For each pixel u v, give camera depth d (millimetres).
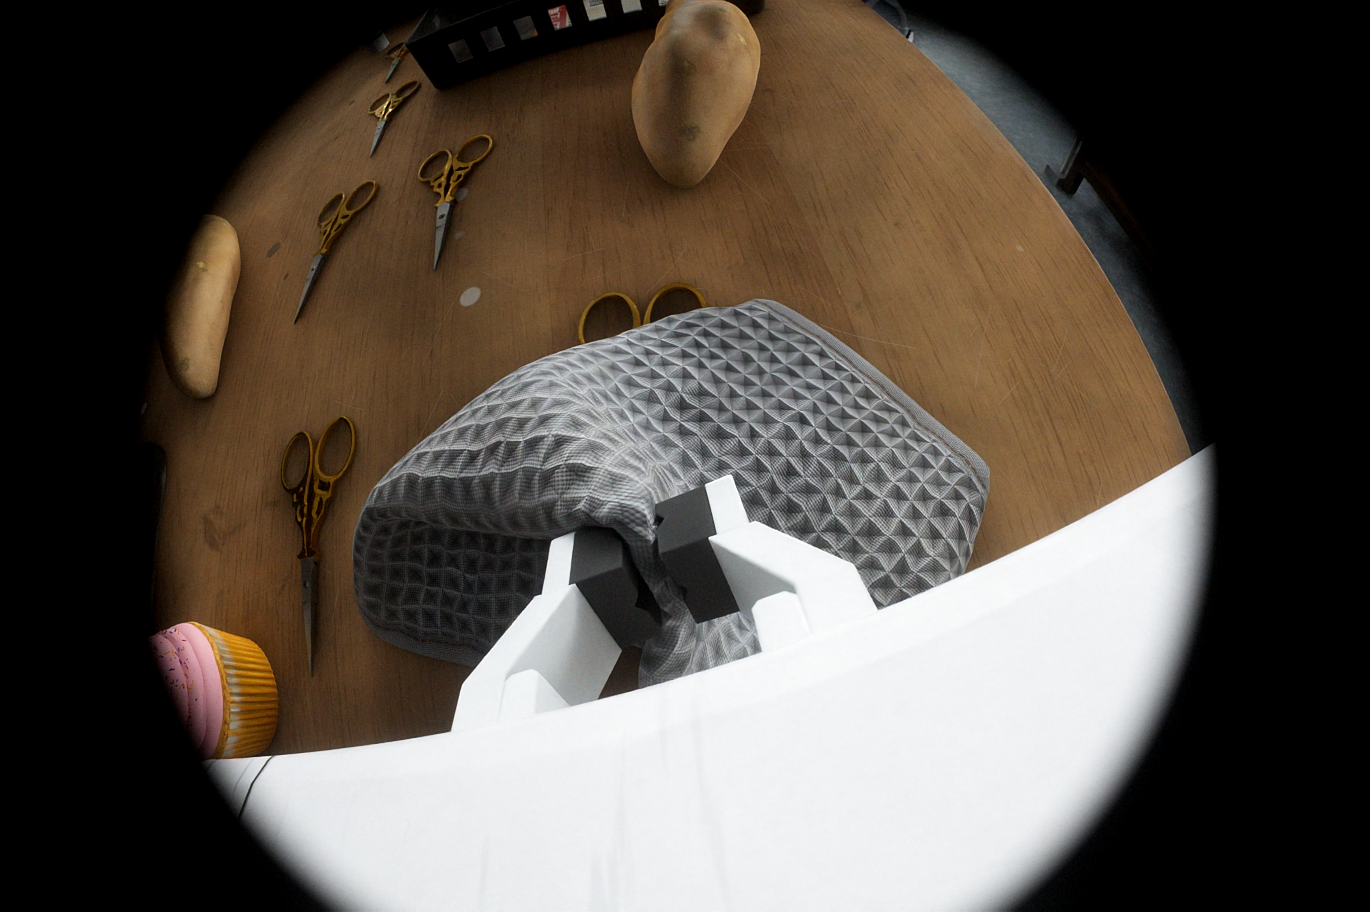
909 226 181
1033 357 157
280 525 187
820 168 197
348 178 263
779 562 66
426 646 156
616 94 237
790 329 167
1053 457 146
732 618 128
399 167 252
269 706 157
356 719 157
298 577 178
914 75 214
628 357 153
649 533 83
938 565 129
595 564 83
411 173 247
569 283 196
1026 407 153
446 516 118
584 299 192
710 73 167
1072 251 168
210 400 225
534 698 62
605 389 140
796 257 184
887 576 130
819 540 138
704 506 85
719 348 160
